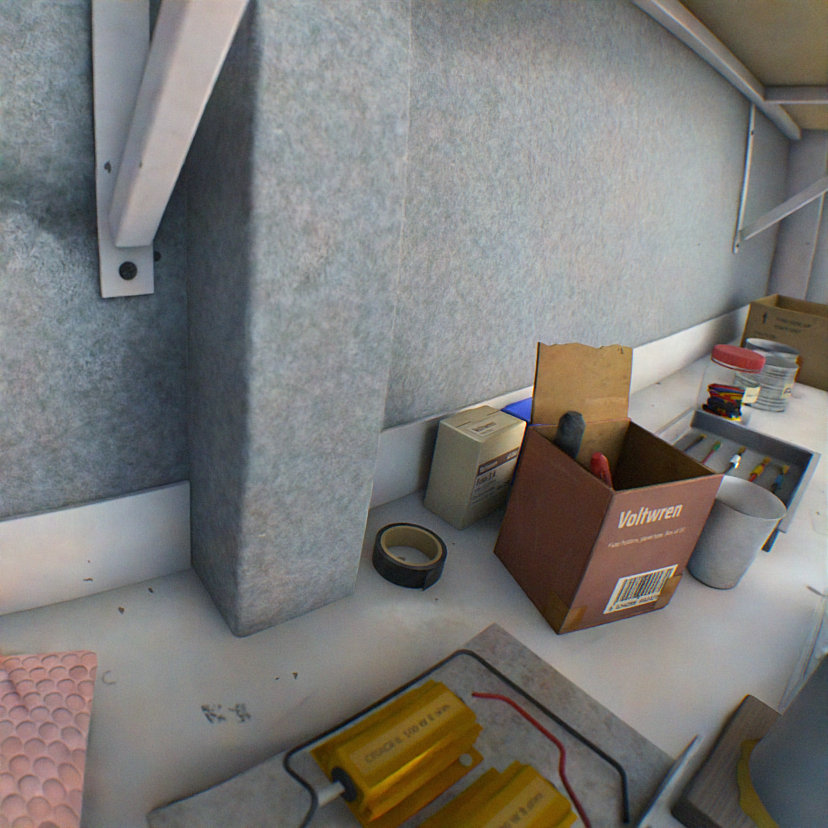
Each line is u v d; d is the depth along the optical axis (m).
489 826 0.125
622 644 0.245
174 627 0.301
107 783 0.198
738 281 0.814
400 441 0.412
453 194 0.373
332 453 0.277
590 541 0.248
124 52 0.248
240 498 0.264
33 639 0.286
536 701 0.186
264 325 0.236
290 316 0.240
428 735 0.165
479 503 0.383
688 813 0.133
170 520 0.336
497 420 0.390
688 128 0.547
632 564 0.249
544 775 0.154
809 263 0.875
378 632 0.289
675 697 0.199
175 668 0.269
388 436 0.404
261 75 0.204
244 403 0.248
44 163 0.252
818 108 0.655
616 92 0.445
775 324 0.652
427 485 0.414
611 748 0.157
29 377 0.278
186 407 0.324
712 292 0.731
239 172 0.225
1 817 0.150
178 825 0.153
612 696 0.213
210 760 0.212
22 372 0.276
